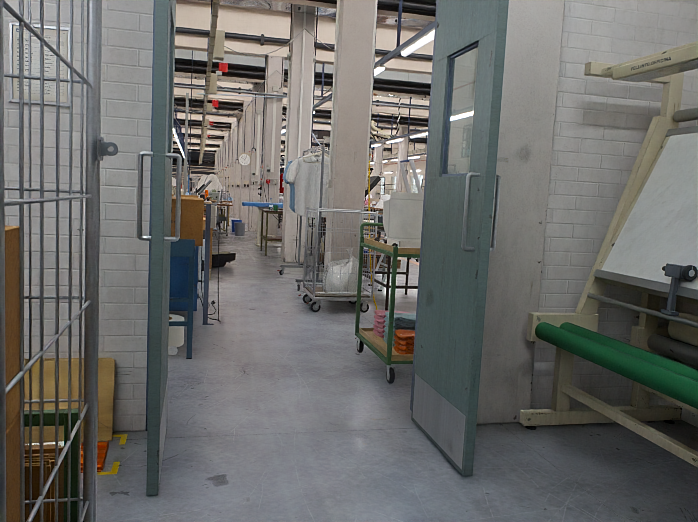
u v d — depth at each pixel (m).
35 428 2.713
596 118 3.290
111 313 2.829
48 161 2.696
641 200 3.114
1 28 0.536
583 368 3.447
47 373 2.739
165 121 2.163
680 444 2.455
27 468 1.171
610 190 3.359
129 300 2.841
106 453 2.627
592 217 3.352
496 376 3.225
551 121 3.132
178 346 4.458
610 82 3.285
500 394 3.243
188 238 4.046
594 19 3.222
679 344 3.090
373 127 9.910
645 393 3.340
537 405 3.406
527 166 3.130
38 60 2.637
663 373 2.287
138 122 2.763
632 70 2.763
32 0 2.611
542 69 3.089
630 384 3.532
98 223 1.089
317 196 7.624
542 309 3.345
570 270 3.358
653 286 2.764
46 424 1.142
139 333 2.868
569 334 2.874
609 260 3.118
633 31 3.282
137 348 2.874
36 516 1.185
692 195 2.813
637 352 2.609
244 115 20.233
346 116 6.513
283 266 8.600
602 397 3.498
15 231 0.956
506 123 3.077
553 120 3.134
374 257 6.050
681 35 3.352
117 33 2.702
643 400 3.342
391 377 3.816
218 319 5.287
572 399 3.454
